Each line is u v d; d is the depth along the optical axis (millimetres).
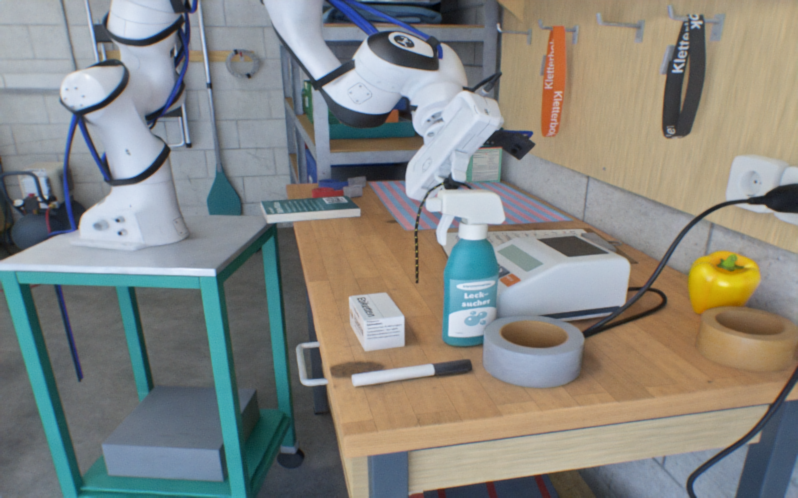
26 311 1177
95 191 3753
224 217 1451
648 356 764
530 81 1547
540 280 812
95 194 3760
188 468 1374
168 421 1452
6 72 3382
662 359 757
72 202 3553
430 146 901
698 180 978
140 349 1607
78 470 1357
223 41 3582
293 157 3749
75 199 3747
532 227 1322
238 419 1253
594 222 1344
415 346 790
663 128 978
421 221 1366
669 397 677
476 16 1936
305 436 1874
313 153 1890
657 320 866
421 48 910
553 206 1500
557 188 1501
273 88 3739
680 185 1021
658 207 1118
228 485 1372
